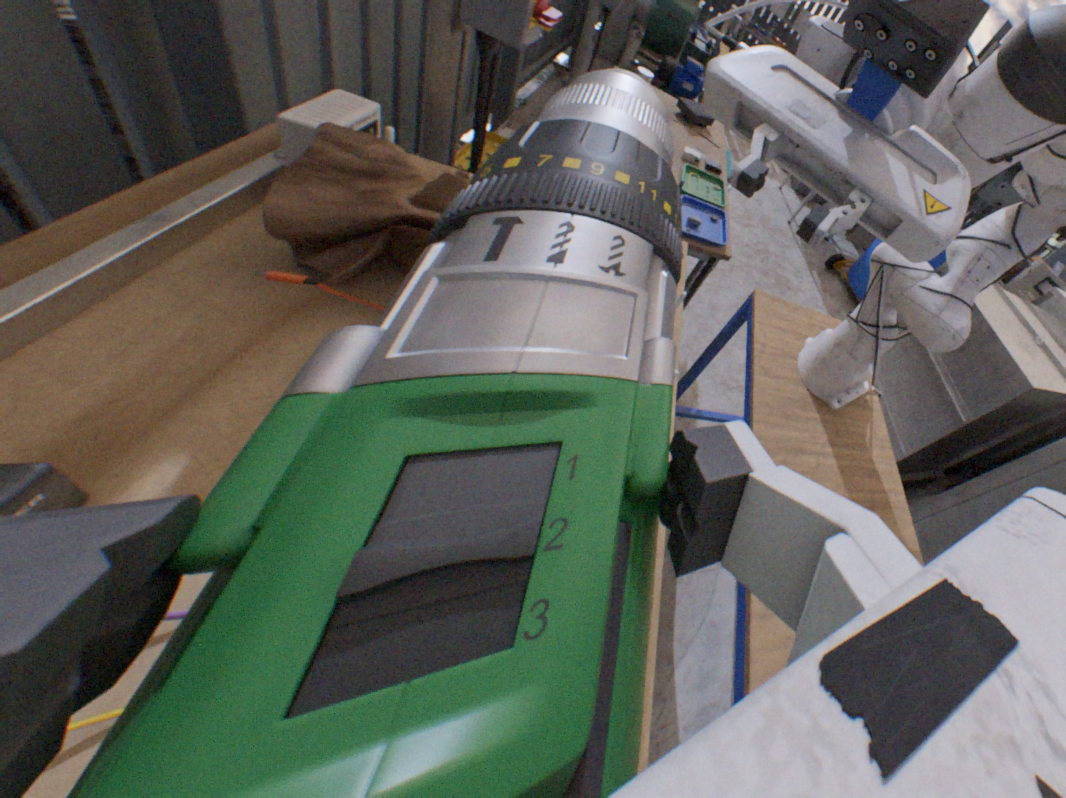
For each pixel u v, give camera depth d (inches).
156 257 14.26
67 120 17.25
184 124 21.82
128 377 12.38
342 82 31.86
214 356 13.76
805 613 1.99
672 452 2.73
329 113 18.09
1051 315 83.43
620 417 2.33
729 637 39.68
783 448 25.42
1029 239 25.17
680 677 35.47
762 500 2.39
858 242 132.35
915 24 6.63
